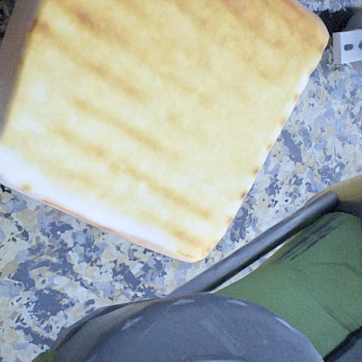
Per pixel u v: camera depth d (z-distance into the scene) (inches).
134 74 7.66
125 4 7.47
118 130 7.72
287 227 2.50
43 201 7.48
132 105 7.73
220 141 8.59
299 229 2.53
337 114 10.93
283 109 9.06
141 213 8.11
